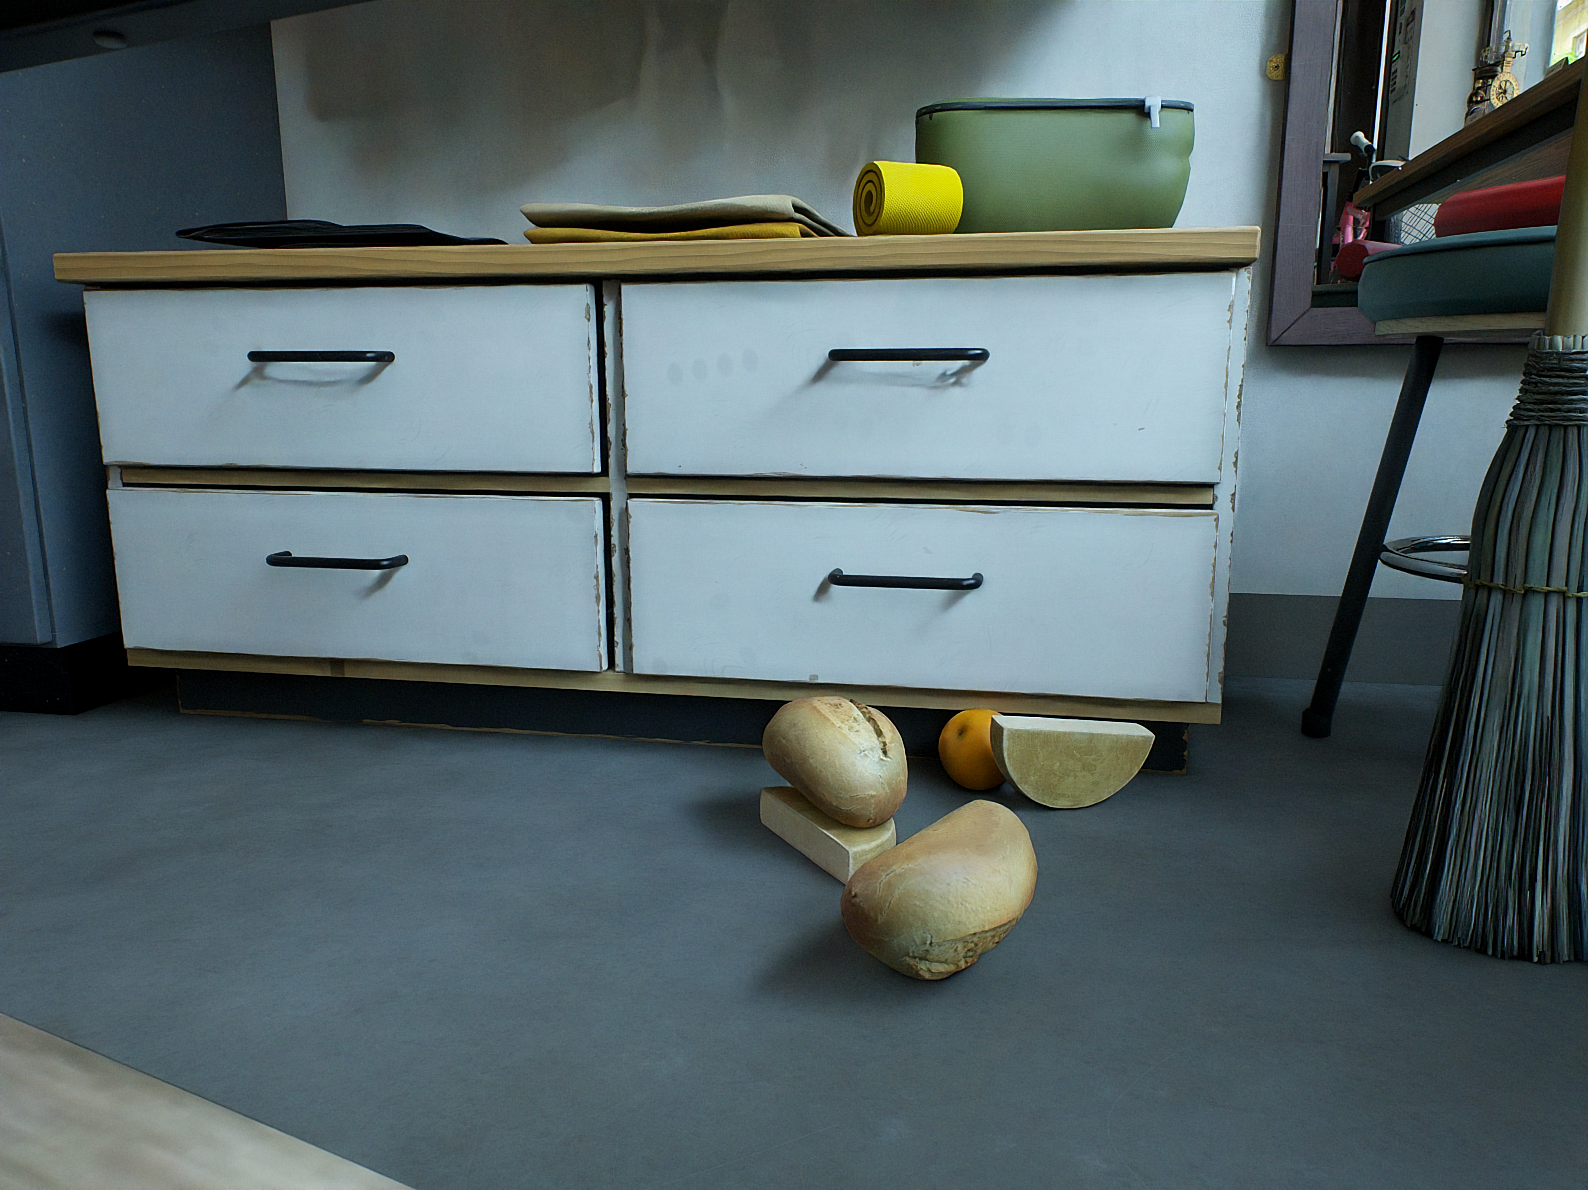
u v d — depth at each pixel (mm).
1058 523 985
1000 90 1341
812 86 1381
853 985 699
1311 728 1170
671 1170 538
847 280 982
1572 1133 566
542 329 1043
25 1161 333
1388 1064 621
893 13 1349
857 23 1358
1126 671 996
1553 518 692
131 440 1145
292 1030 654
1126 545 977
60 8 276
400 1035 648
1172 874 854
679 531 1052
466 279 1066
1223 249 907
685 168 1427
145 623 1181
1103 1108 583
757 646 1058
